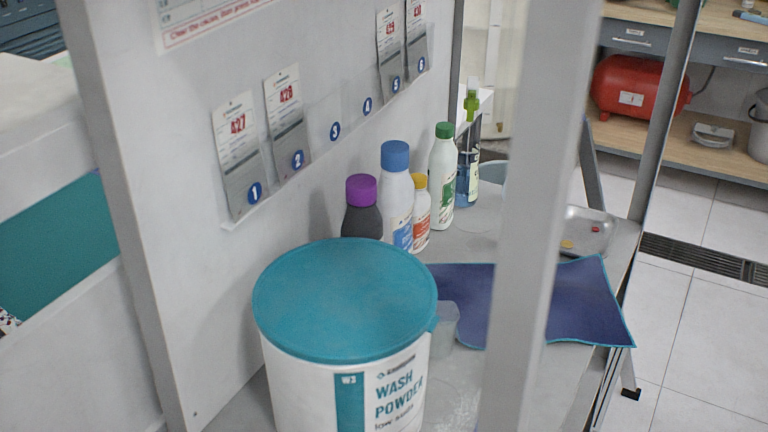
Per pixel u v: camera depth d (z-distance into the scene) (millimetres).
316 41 944
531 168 454
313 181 1040
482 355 1080
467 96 1276
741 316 2448
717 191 3127
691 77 3316
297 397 839
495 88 3092
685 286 2582
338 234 1163
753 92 3218
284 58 889
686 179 3212
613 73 3136
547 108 427
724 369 2241
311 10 913
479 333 1117
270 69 868
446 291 1201
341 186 1125
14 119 744
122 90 667
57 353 779
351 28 1016
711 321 2426
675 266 2680
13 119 744
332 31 973
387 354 786
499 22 2921
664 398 2141
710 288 2573
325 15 946
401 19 1152
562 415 985
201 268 855
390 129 1232
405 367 828
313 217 1071
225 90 803
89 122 660
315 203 1064
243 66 820
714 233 2860
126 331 870
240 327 971
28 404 762
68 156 719
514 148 452
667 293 2548
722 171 2922
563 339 1088
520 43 3003
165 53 703
